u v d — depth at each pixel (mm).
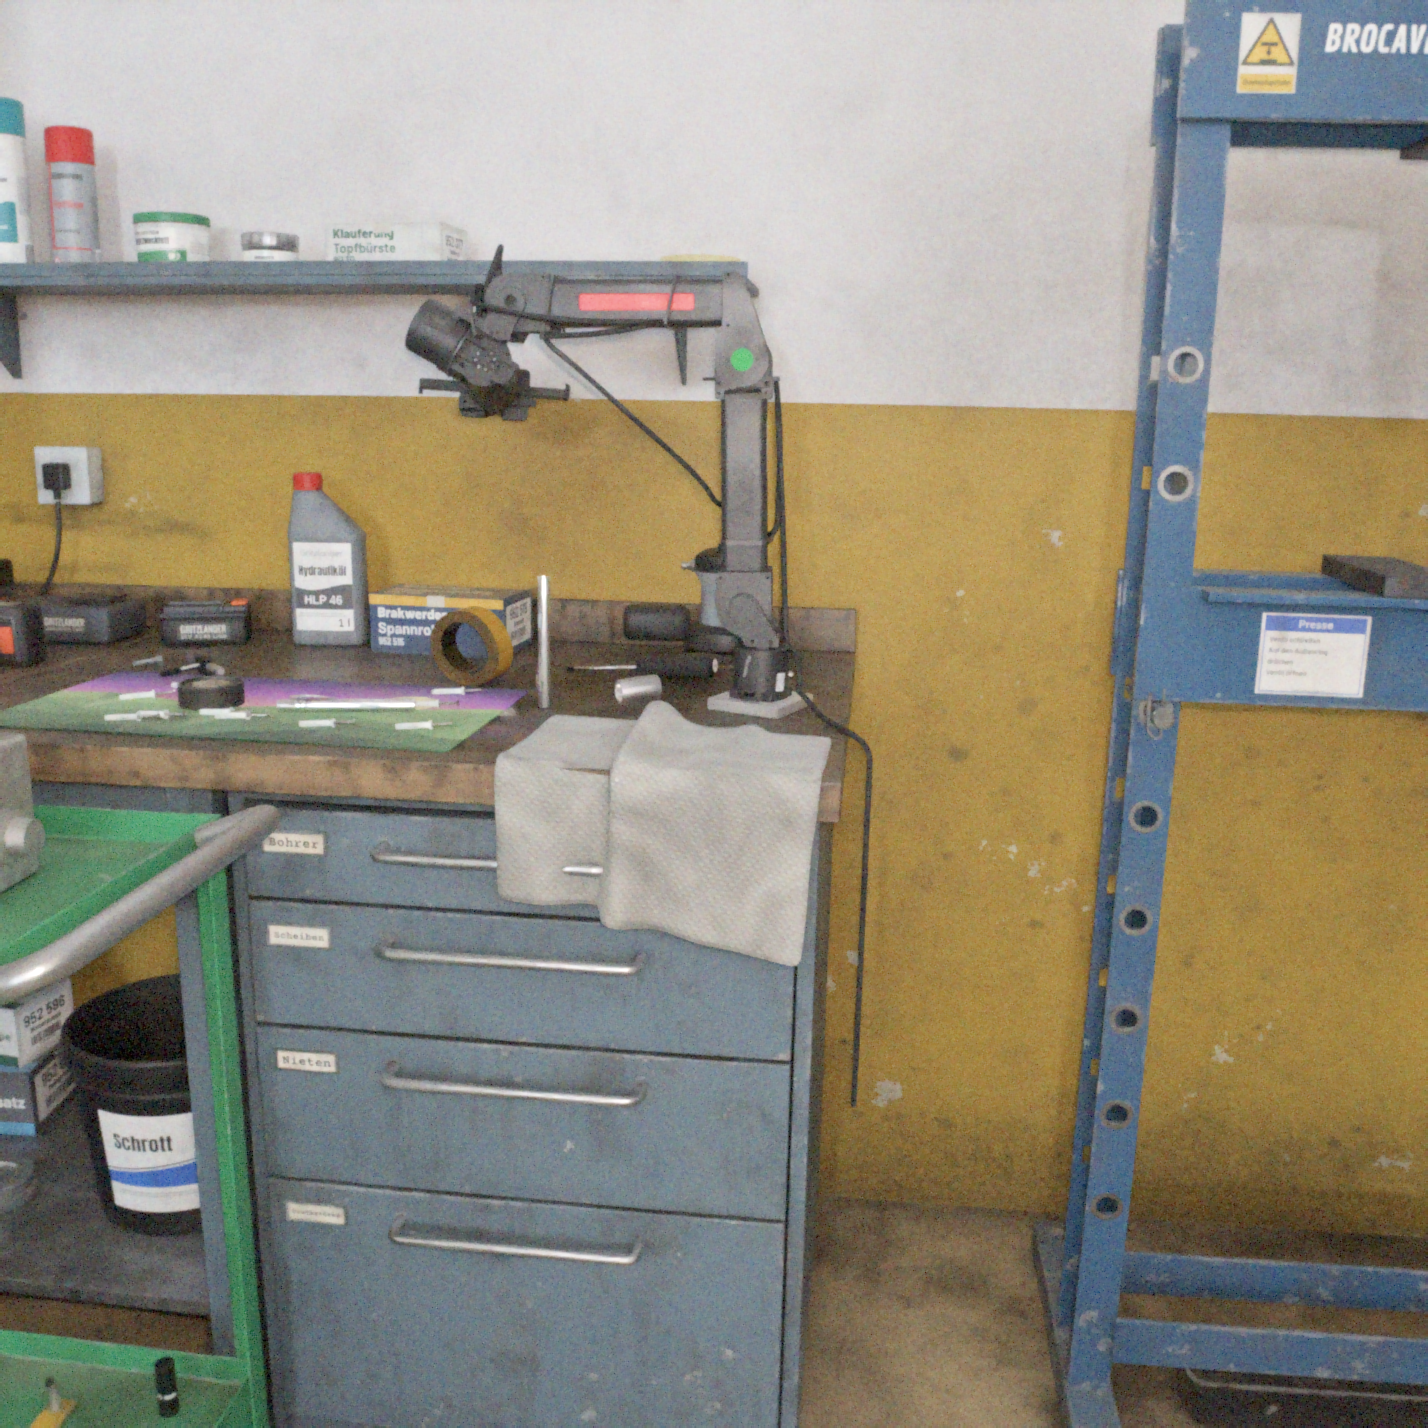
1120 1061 1537
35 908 1105
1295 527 1827
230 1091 1308
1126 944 1506
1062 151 1757
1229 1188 2048
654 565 1940
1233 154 1734
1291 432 1800
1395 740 1873
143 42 1860
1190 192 1330
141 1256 1644
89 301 1950
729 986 1332
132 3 1850
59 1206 1741
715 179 1815
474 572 1972
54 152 1796
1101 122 1744
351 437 1949
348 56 1833
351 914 1362
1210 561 1850
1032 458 1847
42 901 1121
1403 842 1902
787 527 1906
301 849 1351
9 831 1113
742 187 1813
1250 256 1758
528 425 1916
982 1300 1877
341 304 1909
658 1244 1405
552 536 1947
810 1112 1411
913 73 1757
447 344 1435
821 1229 2038
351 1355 1481
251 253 1788
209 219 1828
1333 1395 1599
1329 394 1784
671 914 1270
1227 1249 1998
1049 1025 2023
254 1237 1498
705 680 1679
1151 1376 1727
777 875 1254
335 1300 1467
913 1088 2071
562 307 1426
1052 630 1895
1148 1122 2039
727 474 1452
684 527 1923
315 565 1840
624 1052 1365
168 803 1367
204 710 1434
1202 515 1837
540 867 1279
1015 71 1742
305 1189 1440
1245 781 1910
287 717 1432
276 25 1835
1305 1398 1610
